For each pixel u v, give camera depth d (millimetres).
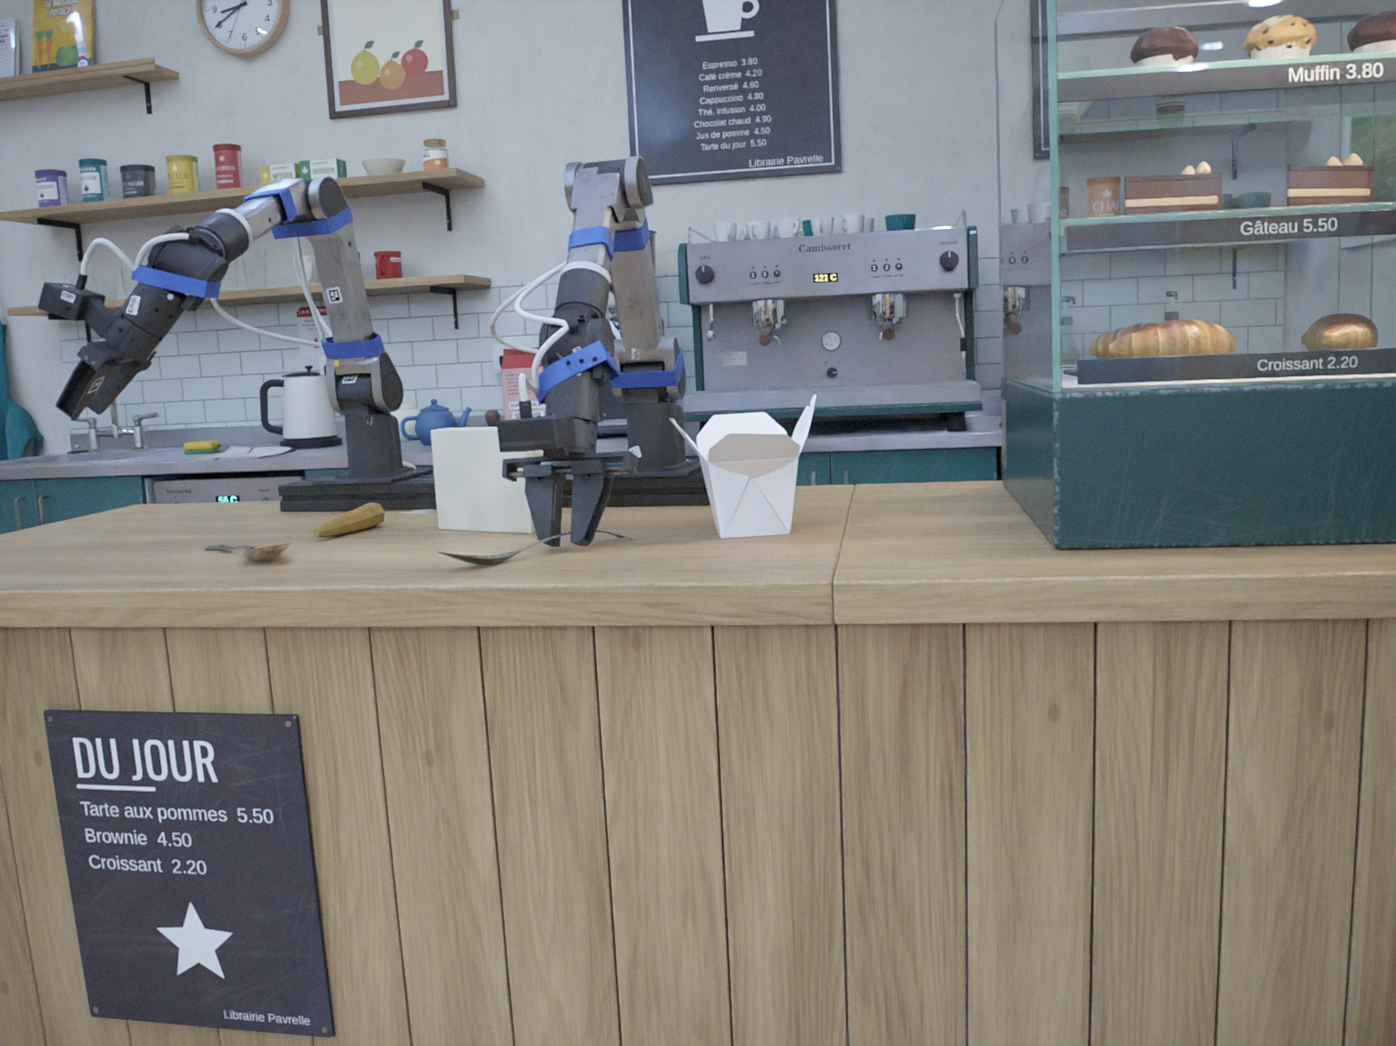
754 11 3171
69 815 1185
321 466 2942
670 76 3237
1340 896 981
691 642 1047
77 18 3501
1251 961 1003
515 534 1321
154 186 3458
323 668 1115
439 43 3339
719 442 1167
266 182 3364
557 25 3283
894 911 1053
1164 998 1022
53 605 1110
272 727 1126
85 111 3572
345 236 1548
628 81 3259
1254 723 972
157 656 1145
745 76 3202
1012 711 1006
